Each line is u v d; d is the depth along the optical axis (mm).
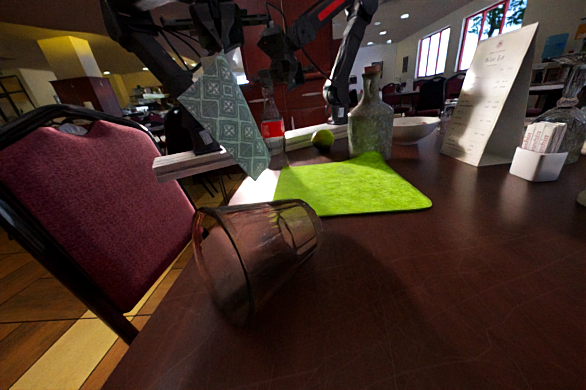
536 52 4342
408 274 180
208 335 151
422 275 178
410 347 130
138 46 502
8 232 339
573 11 3706
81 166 435
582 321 133
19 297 1238
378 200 298
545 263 175
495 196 278
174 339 151
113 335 955
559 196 261
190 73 525
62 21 3712
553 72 3558
